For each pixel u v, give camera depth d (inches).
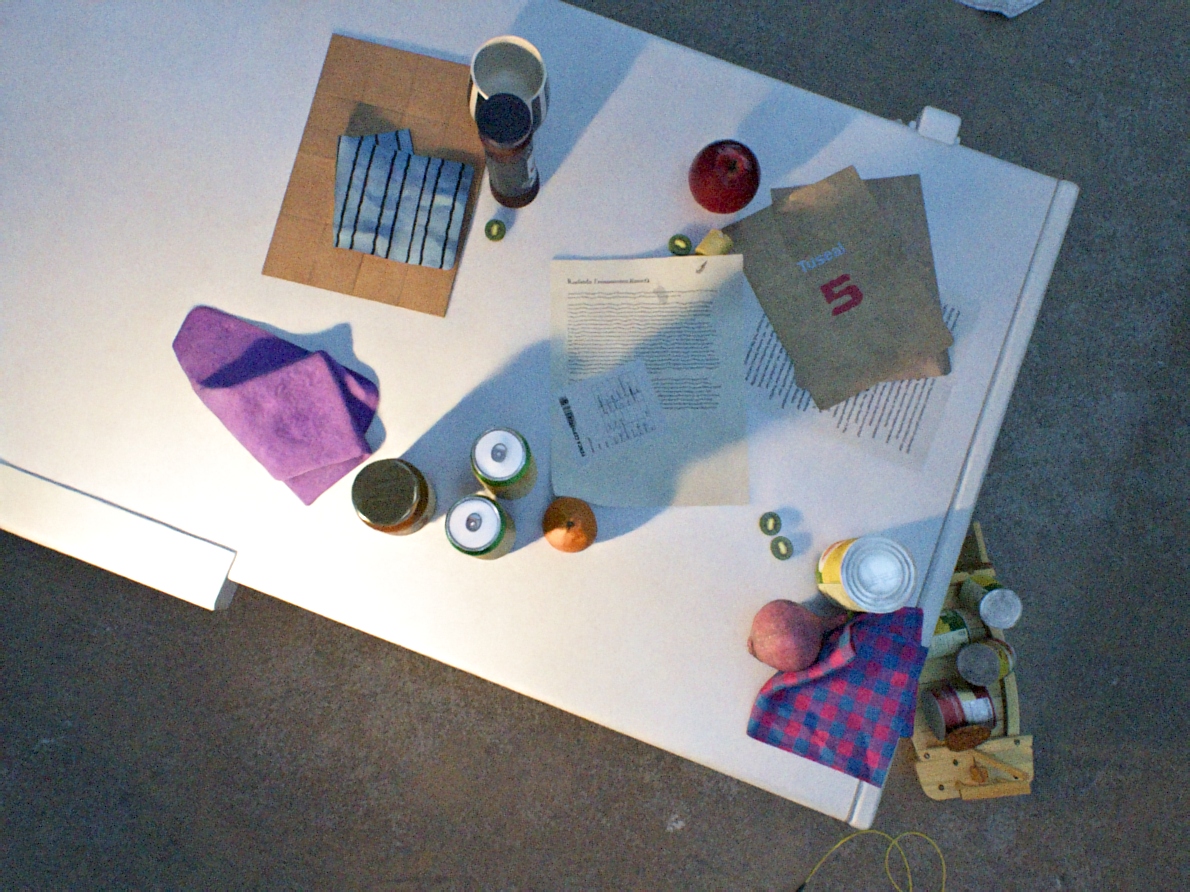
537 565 39.54
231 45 42.77
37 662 72.44
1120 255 78.20
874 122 42.61
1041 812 71.71
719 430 40.45
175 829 70.80
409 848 70.78
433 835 70.93
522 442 34.30
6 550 73.64
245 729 71.89
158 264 41.25
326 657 72.73
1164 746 72.52
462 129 42.19
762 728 38.42
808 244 41.62
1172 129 79.85
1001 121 79.80
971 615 71.83
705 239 40.66
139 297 41.02
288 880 70.36
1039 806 71.77
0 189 41.65
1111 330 77.26
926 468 40.34
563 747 71.96
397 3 43.17
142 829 70.78
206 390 39.30
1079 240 78.35
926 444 40.48
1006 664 67.65
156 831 70.76
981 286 41.54
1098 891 70.94
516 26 43.08
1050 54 80.72
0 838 70.59
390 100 42.34
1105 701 72.95
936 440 40.52
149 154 41.97
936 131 42.45
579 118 42.47
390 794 71.32
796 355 40.86
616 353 40.89
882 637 39.06
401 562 39.50
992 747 69.29
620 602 39.36
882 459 40.37
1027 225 41.98
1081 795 71.92
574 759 71.84
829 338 41.01
